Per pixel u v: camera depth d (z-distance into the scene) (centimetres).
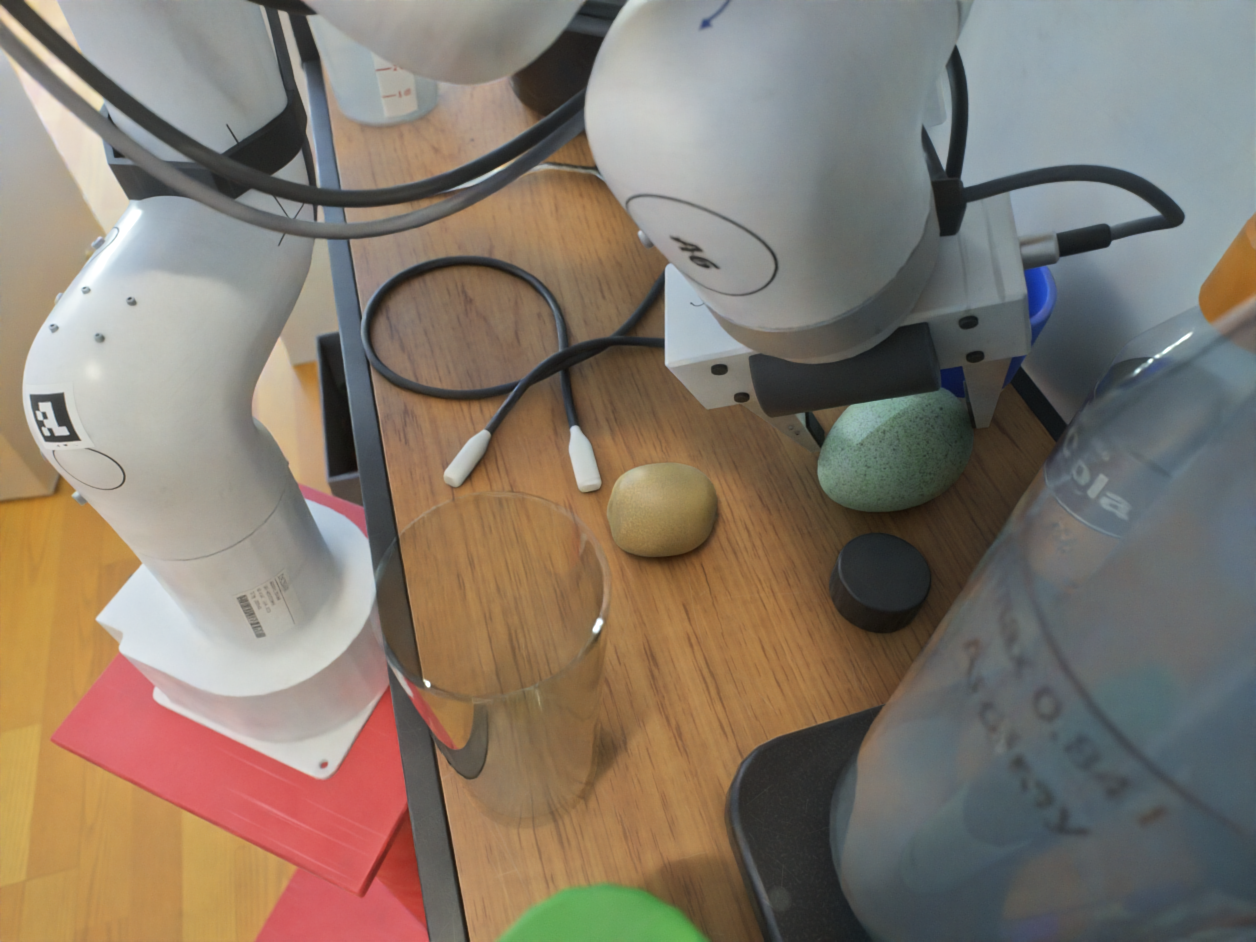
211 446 33.6
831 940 28.7
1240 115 34.5
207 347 33.0
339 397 147.3
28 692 124.9
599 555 40.4
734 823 31.1
